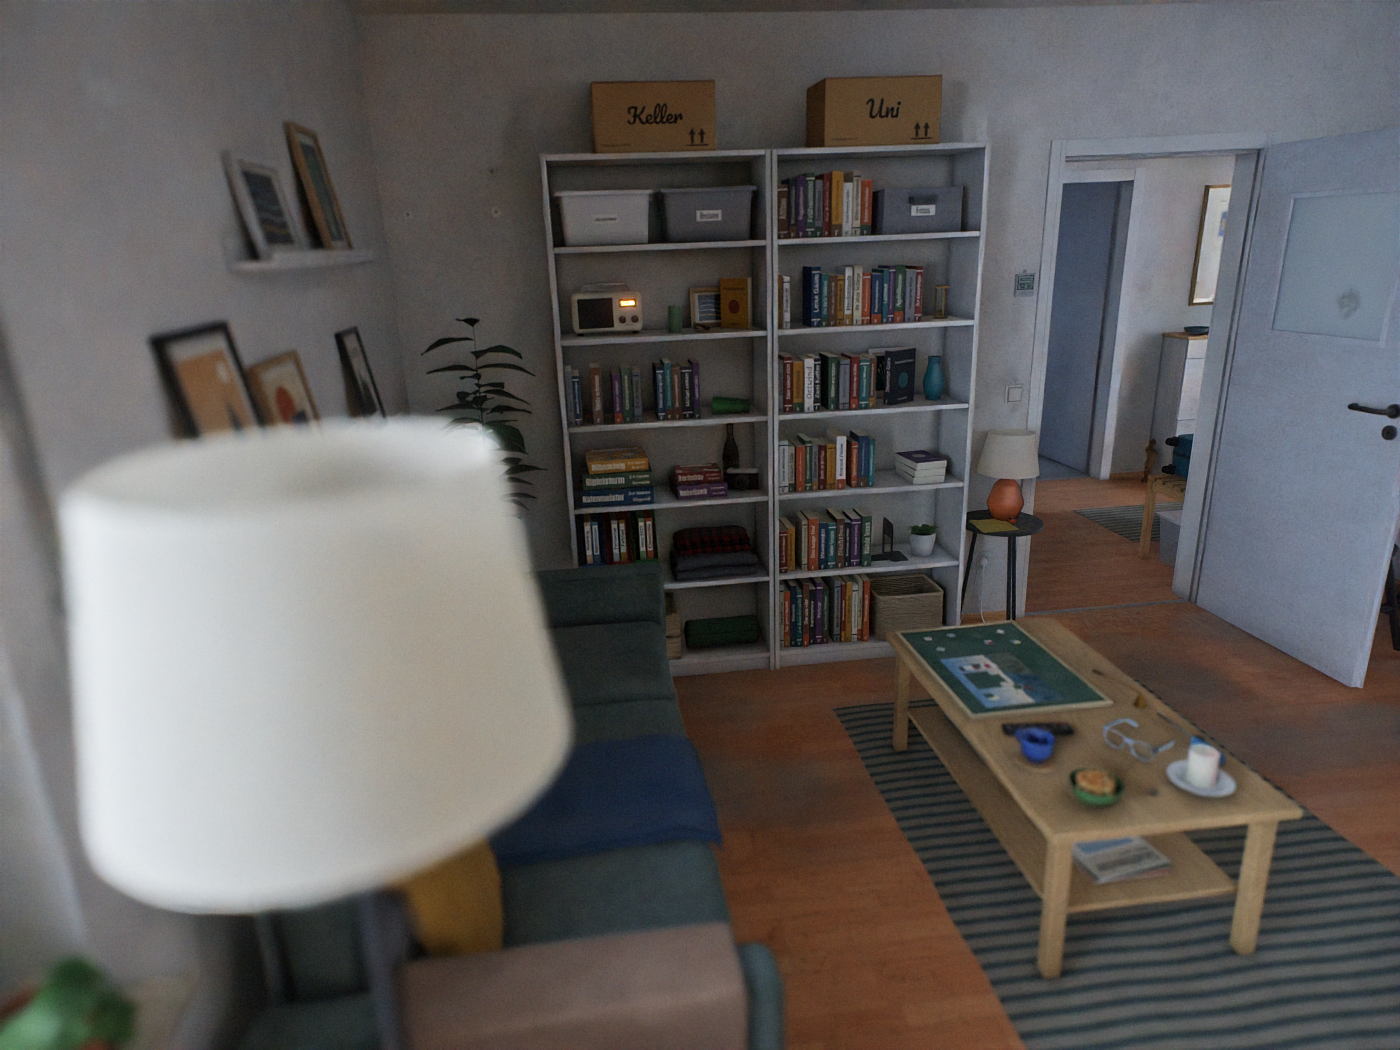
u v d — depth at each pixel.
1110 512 5.657
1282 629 3.770
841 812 2.842
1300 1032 2.033
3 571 1.042
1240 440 3.904
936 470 3.630
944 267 3.646
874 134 3.198
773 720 3.392
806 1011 2.127
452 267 3.421
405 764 0.634
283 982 1.496
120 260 1.365
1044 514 5.684
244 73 1.979
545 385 3.600
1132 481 6.329
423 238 3.377
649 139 3.105
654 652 3.007
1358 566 3.395
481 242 3.408
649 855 2.009
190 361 1.538
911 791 2.924
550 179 3.353
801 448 3.533
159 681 0.597
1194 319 6.128
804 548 3.673
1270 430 3.741
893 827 2.763
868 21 3.354
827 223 3.294
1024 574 4.129
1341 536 3.454
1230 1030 2.042
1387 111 3.715
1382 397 3.243
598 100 3.047
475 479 0.681
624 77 3.302
